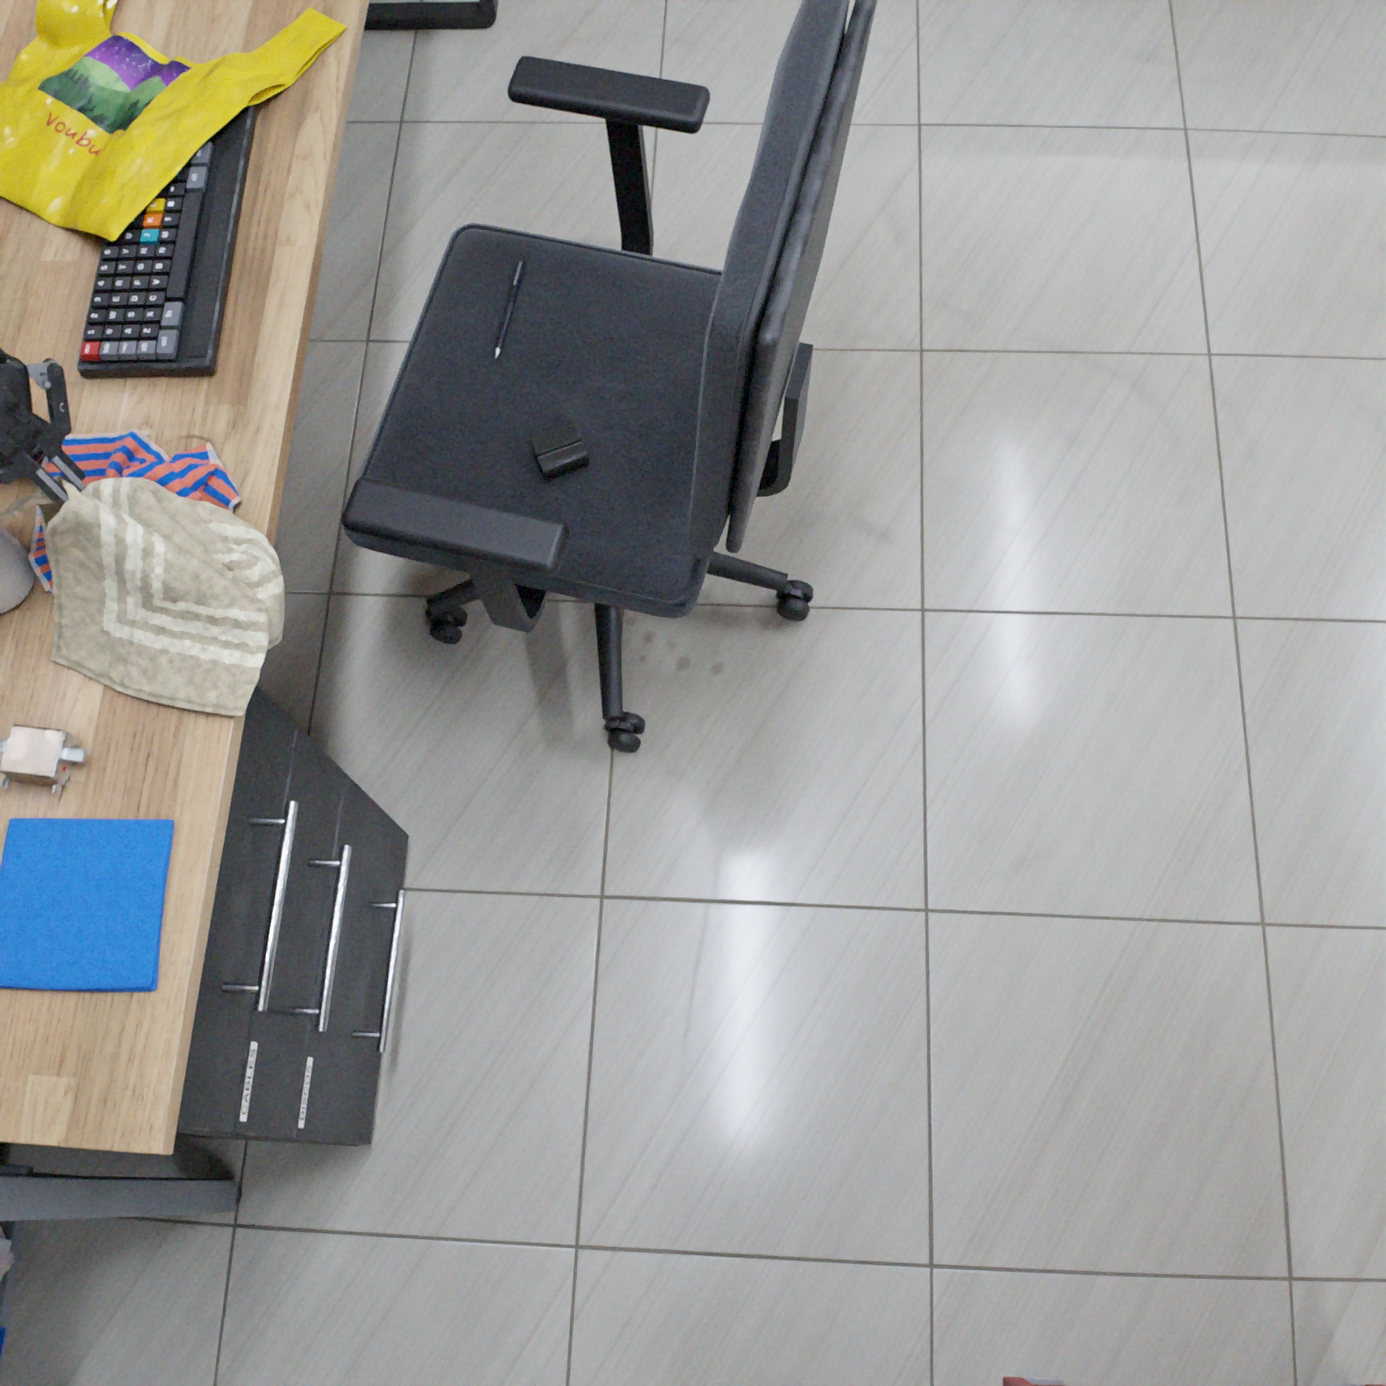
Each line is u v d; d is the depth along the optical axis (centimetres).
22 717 120.1
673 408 159.2
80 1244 174.3
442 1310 170.0
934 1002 180.4
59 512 111.4
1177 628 197.2
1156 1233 169.5
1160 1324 165.8
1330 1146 172.0
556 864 189.1
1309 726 191.3
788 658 198.2
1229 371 211.5
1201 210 222.1
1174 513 203.6
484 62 239.5
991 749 192.1
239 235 137.3
